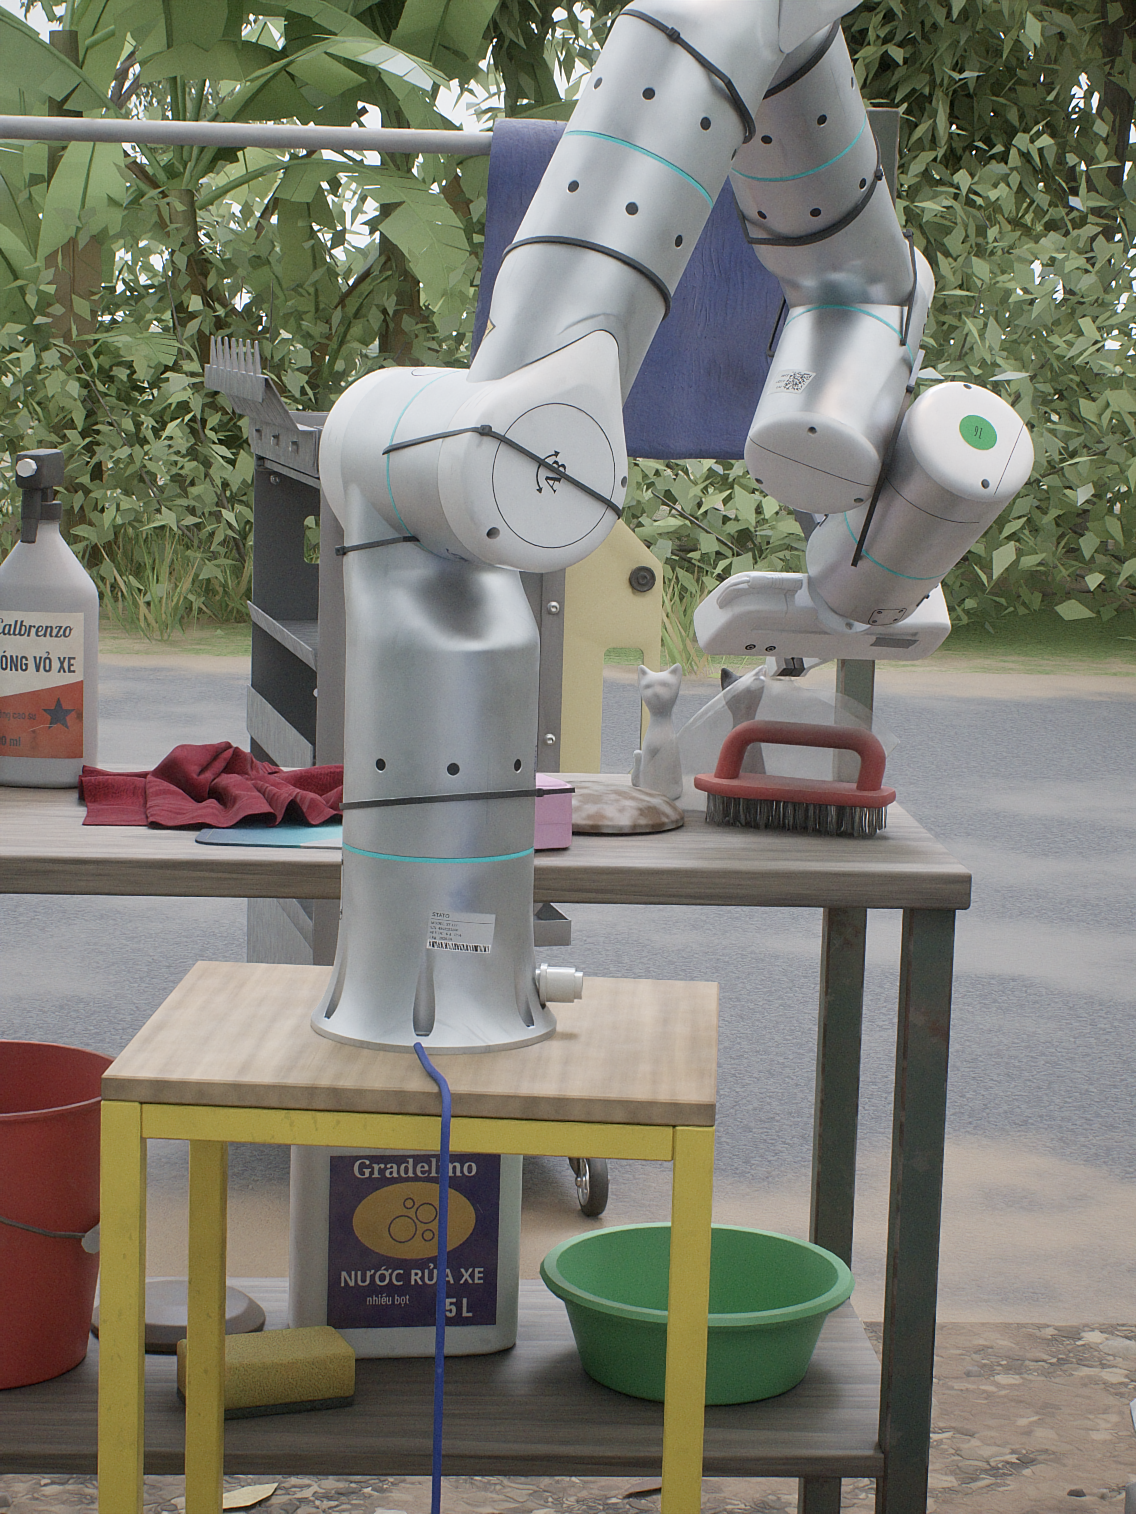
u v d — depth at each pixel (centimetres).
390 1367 249.5
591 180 184.8
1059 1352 355.1
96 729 252.1
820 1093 269.5
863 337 218.3
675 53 185.5
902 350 220.4
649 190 184.7
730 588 229.4
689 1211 182.1
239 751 248.6
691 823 242.9
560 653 396.0
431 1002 191.5
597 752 399.1
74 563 249.3
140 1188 184.2
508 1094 181.7
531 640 192.3
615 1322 241.7
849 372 216.2
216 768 245.9
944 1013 228.6
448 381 186.8
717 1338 239.7
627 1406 242.2
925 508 216.2
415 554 190.5
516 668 191.0
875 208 213.3
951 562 222.6
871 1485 312.8
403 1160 248.8
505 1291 253.0
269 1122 182.9
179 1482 308.0
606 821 235.6
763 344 258.2
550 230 185.0
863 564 223.4
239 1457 230.3
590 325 183.7
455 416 182.2
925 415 214.9
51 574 247.9
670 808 240.4
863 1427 239.2
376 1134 182.6
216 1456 218.2
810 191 209.3
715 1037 197.1
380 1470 231.2
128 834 230.2
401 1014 191.2
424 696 189.0
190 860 221.5
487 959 192.2
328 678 389.4
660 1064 189.6
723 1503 306.9
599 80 187.6
